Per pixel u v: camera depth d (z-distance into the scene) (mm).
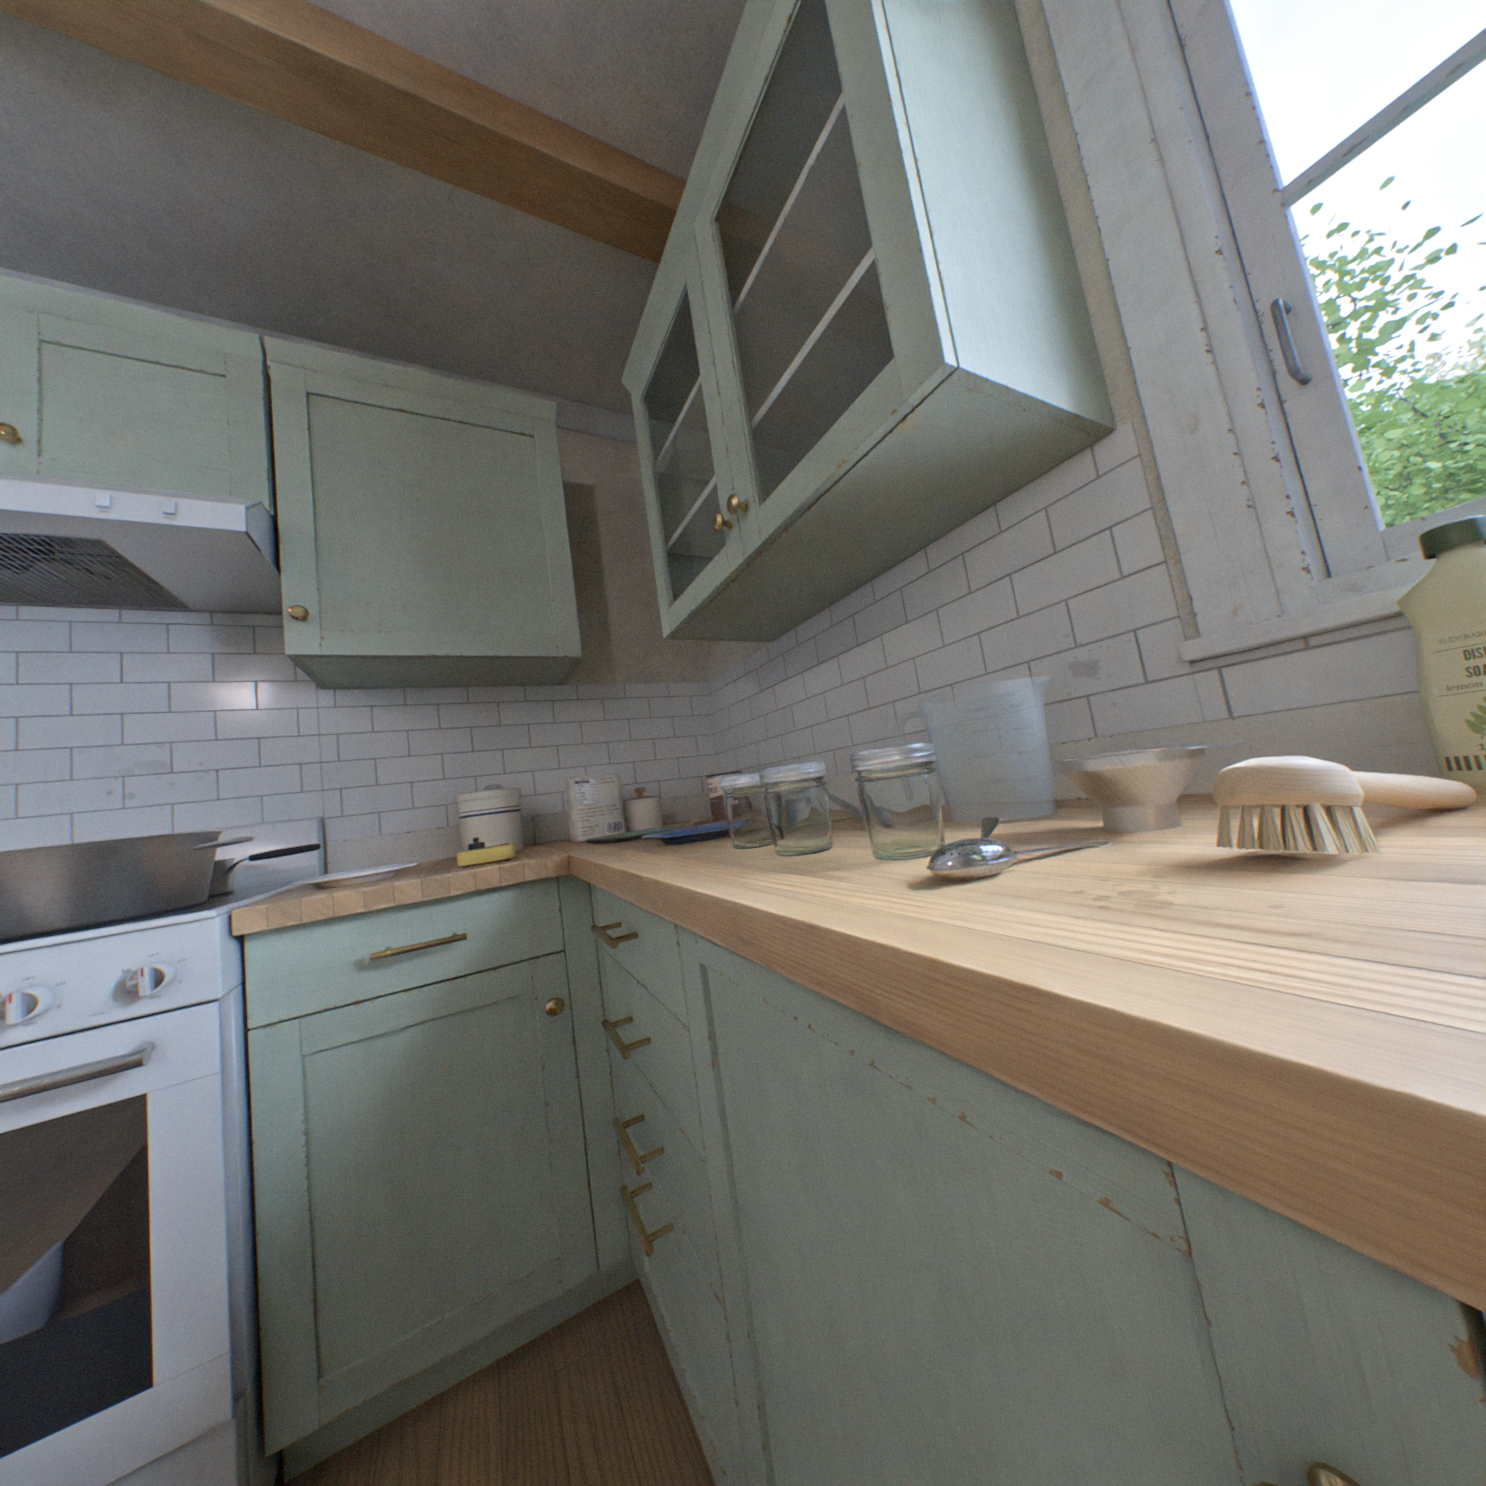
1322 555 577
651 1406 823
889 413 609
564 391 1730
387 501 1239
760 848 672
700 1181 603
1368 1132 108
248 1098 797
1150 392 648
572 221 1152
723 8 932
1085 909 246
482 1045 936
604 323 1507
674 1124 675
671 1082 672
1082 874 313
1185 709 647
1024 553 812
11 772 1098
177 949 731
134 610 1226
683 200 992
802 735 1385
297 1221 786
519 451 1407
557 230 1251
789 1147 427
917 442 662
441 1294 854
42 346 1006
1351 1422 143
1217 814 466
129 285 1247
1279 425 582
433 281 1330
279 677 1330
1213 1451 179
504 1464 773
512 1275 902
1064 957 193
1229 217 626
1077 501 738
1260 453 574
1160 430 642
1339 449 557
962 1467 284
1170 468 636
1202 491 611
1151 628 672
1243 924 202
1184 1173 173
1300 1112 117
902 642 1049
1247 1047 125
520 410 1417
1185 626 645
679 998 618
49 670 1147
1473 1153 97
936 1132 282
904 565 1028
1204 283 604
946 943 224
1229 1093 128
